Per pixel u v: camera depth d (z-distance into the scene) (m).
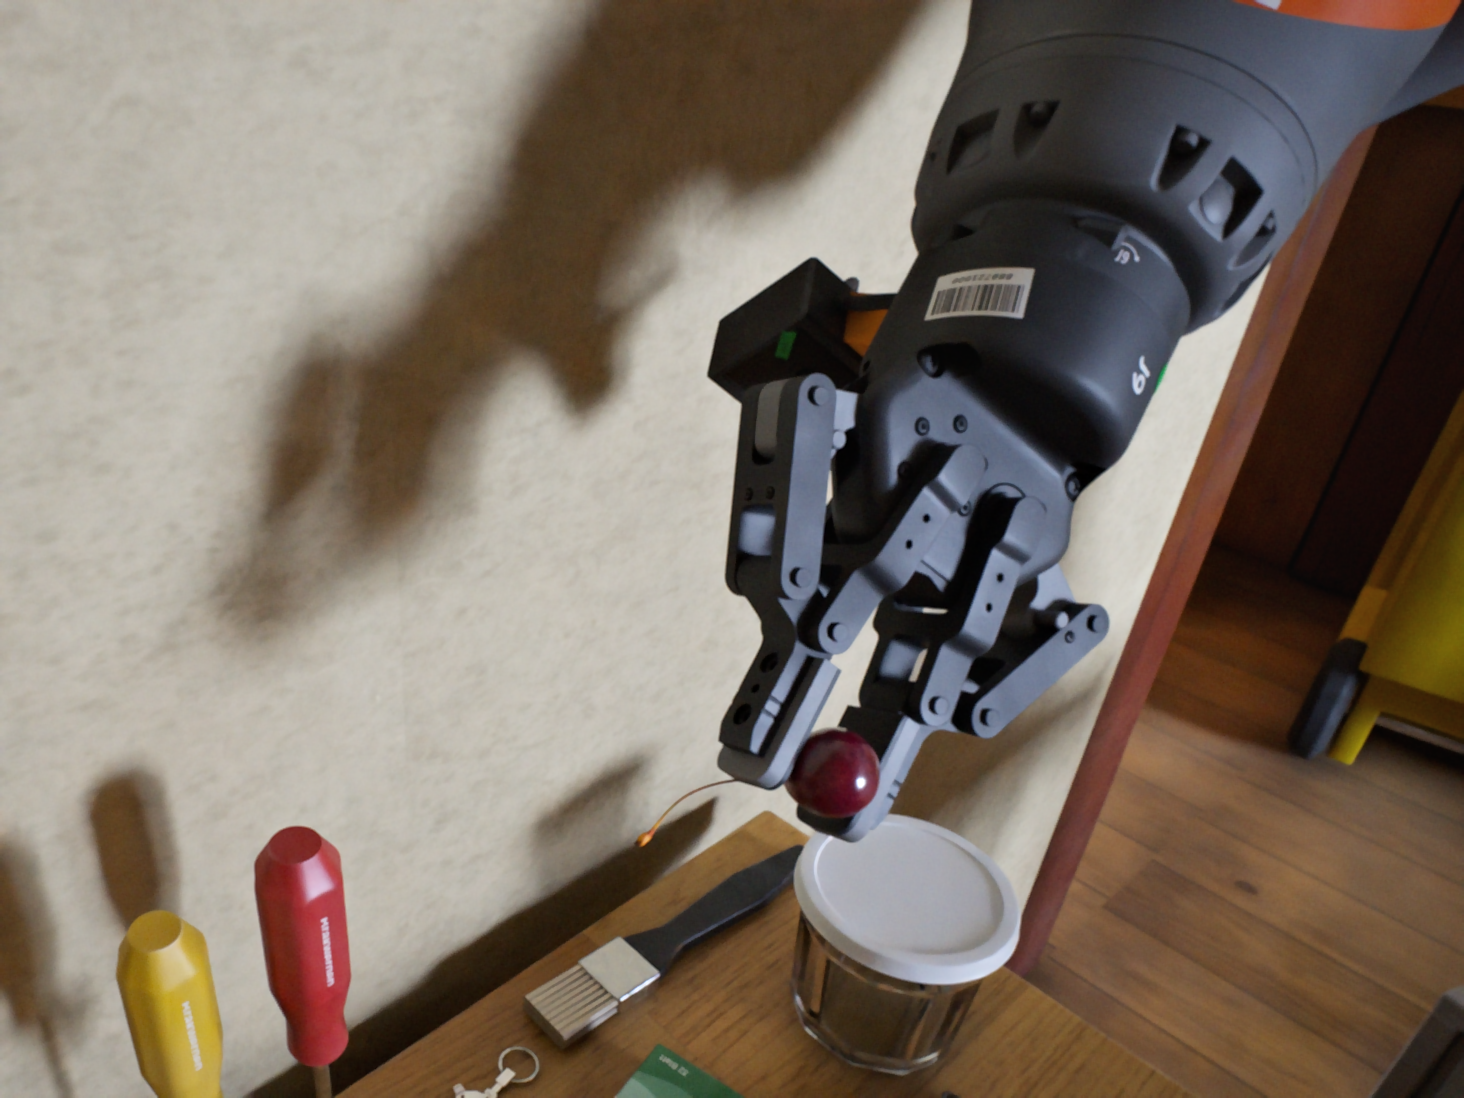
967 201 0.336
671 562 0.593
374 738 0.512
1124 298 0.303
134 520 0.388
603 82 0.429
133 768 0.435
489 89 0.400
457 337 0.440
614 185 0.455
